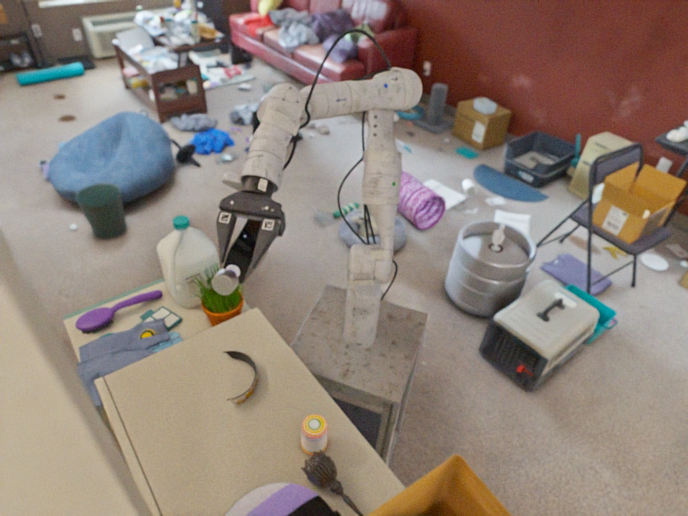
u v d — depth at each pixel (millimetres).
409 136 4141
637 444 1976
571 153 3638
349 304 1255
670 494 1821
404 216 3199
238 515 825
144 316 1331
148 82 4364
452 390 2152
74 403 272
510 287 2350
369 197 1123
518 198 3412
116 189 2887
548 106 3689
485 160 3854
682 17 2806
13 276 251
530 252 2455
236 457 936
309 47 4576
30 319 242
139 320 1333
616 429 2026
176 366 1098
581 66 3375
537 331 2058
